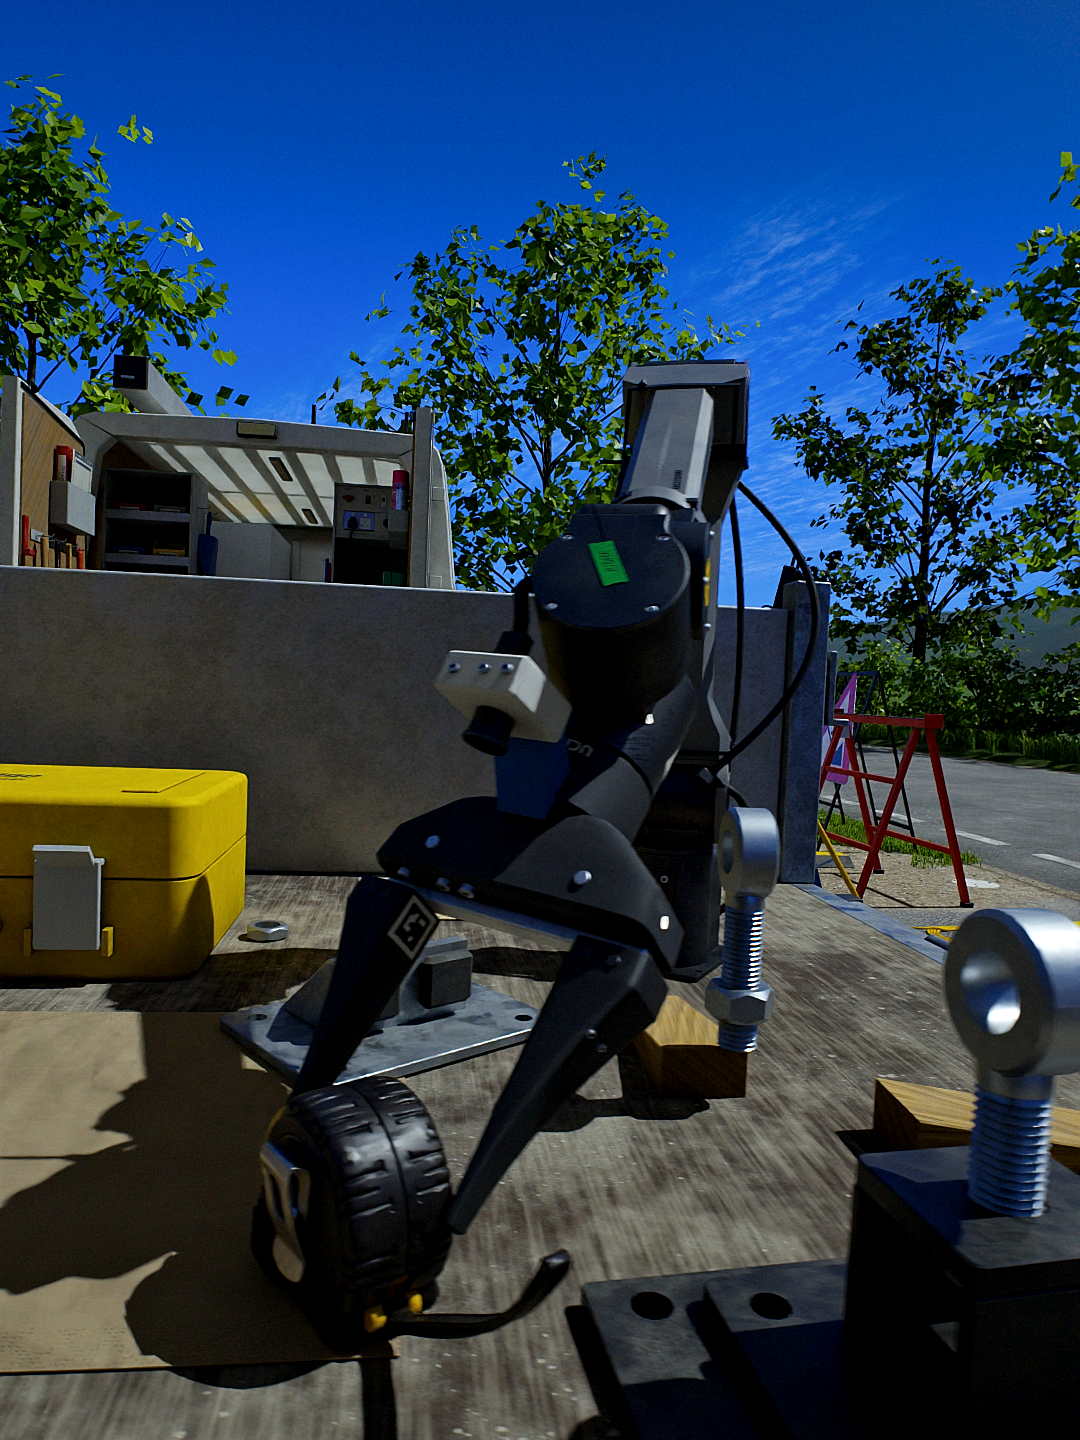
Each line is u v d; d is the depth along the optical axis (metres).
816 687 1.016
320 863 0.967
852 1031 0.570
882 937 0.803
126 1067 0.469
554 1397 0.263
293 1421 0.250
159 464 5.104
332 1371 0.269
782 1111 0.455
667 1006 0.578
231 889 0.730
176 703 0.940
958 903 3.807
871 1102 0.469
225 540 6.083
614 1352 0.271
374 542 4.737
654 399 0.579
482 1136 0.290
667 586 0.333
